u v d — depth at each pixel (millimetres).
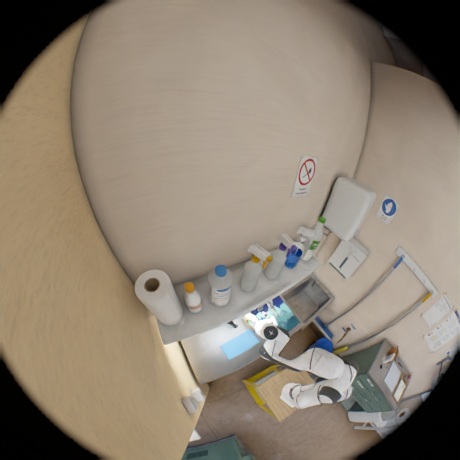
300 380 646
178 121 267
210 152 352
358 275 989
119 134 219
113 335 196
